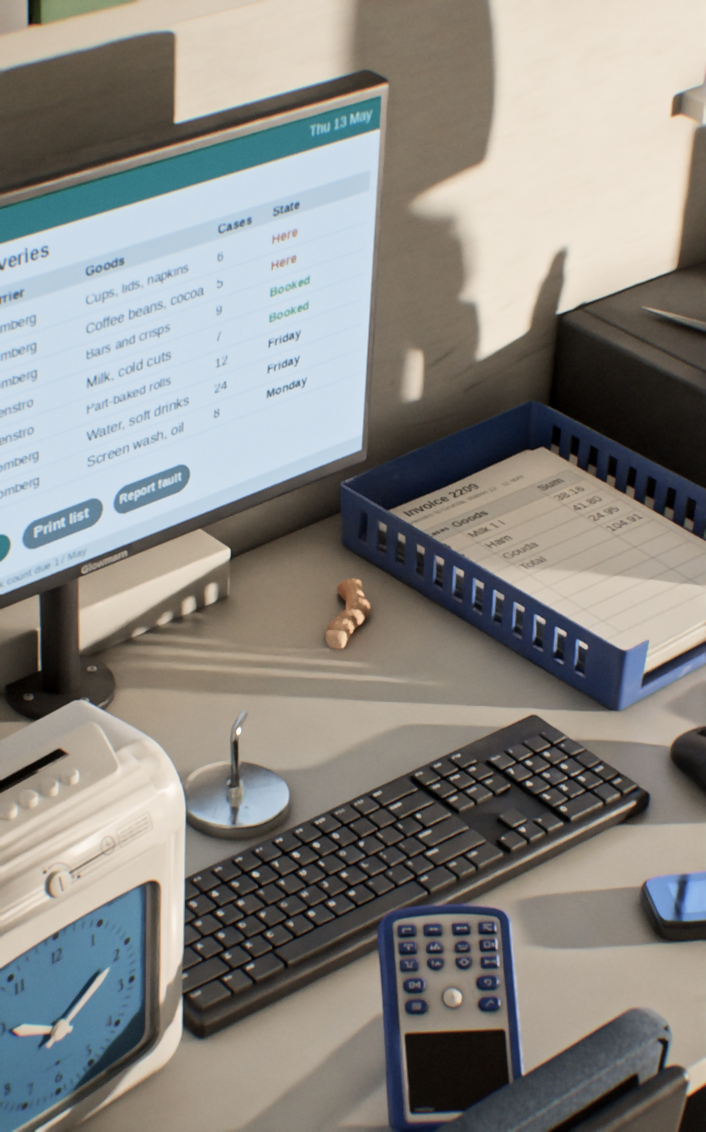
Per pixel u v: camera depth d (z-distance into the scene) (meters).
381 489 2.290
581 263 2.425
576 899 1.877
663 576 2.212
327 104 1.898
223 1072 1.704
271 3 2.006
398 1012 1.665
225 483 2.002
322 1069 1.711
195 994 1.736
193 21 1.959
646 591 2.190
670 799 1.987
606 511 2.300
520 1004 1.777
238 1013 1.740
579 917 1.860
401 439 2.355
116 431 1.895
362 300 2.019
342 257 1.981
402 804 1.928
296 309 1.971
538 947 1.829
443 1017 1.666
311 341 1.999
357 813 1.916
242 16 1.991
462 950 1.682
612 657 2.055
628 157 2.403
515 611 2.131
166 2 1.570
